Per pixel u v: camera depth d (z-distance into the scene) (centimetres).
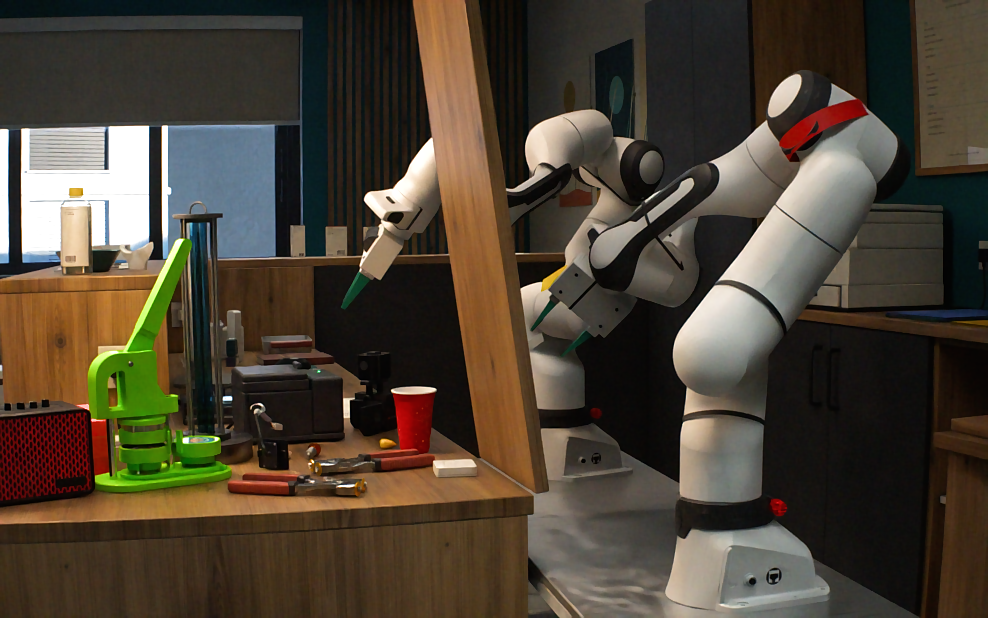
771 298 140.4
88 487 162.2
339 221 675.7
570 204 638.4
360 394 224.7
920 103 334.9
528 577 172.4
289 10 659.6
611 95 575.9
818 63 356.7
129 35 637.6
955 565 221.1
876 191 141.0
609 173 229.4
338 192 674.5
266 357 341.1
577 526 189.8
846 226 139.1
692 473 146.8
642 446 433.6
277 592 155.6
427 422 198.2
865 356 295.1
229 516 153.1
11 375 212.4
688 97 391.6
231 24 650.2
